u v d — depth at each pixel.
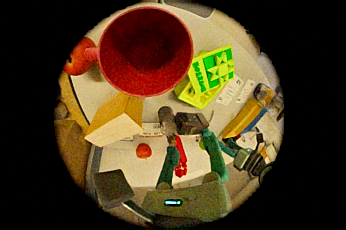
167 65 0.119
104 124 0.100
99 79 0.131
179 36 0.061
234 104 0.271
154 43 0.110
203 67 0.124
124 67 0.096
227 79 0.136
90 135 0.109
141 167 0.335
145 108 0.212
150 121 0.250
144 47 0.112
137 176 0.299
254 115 0.338
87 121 0.224
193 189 0.053
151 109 0.218
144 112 0.220
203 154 0.454
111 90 0.156
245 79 0.193
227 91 0.216
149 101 0.199
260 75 0.184
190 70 0.126
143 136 0.294
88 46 0.057
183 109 0.240
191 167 0.383
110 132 0.113
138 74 0.117
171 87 0.078
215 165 0.075
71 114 0.178
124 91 0.071
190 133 0.236
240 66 0.160
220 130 0.404
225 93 0.221
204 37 0.112
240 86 0.209
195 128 0.221
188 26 0.096
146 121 0.246
